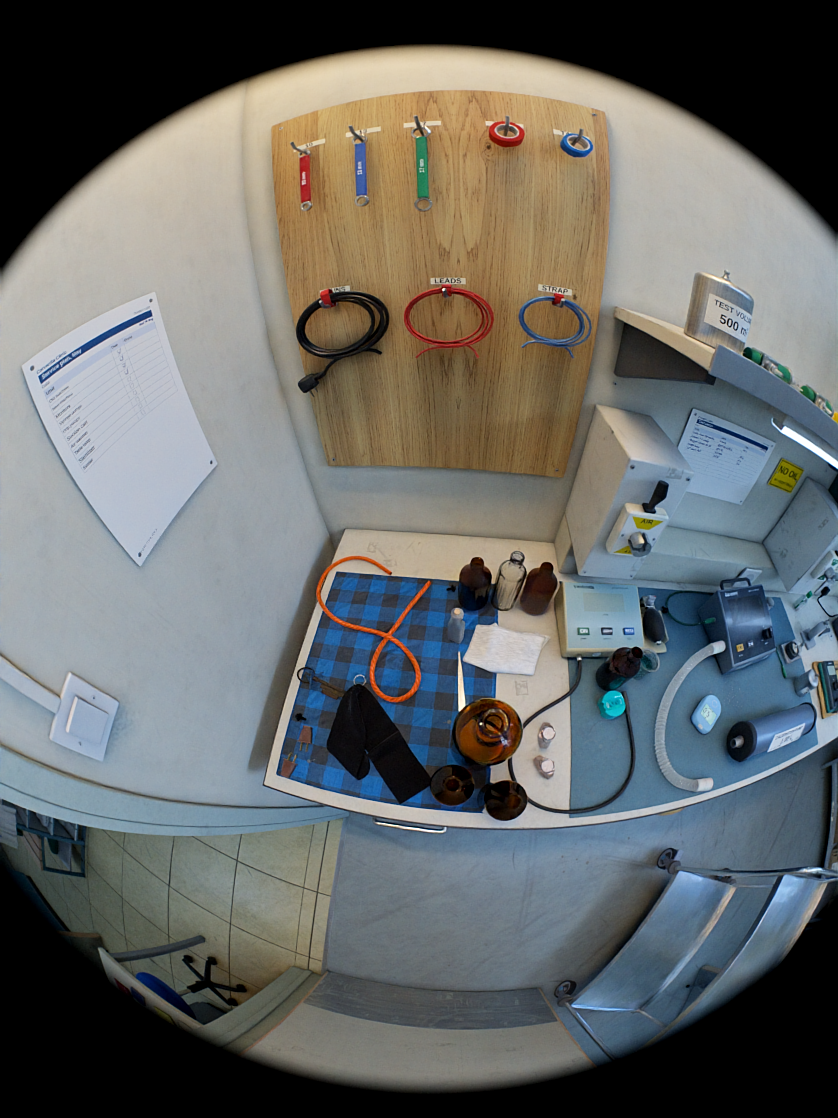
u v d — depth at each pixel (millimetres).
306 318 417
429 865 972
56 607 172
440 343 448
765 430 427
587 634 607
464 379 518
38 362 84
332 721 565
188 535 389
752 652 524
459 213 277
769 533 639
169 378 283
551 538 826
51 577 166
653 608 631
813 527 443
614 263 302
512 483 708
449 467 678
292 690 606
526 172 196
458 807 465
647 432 457
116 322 162
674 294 305
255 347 446
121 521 260
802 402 160
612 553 526
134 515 280
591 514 562
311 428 645
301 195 224
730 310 166
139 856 741
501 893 867
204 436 383
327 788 482
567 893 824
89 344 141
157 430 291
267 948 593
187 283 238
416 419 595
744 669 553
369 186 237
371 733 546
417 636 680
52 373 109
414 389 544
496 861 970
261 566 595
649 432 458
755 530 649
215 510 444
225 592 487
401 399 563
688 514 674
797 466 442
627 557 560
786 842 534
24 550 128
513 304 395
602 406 513
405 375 523
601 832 990
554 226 270
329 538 927
